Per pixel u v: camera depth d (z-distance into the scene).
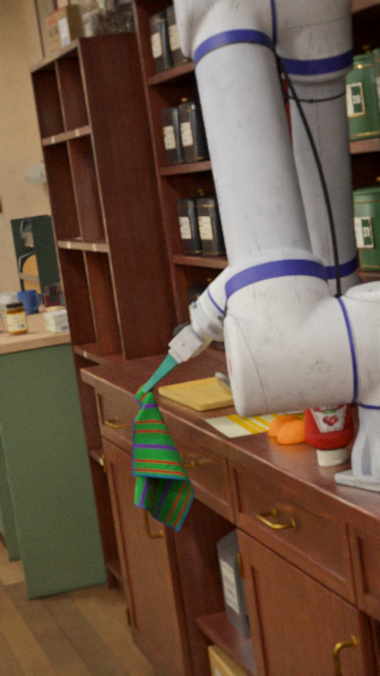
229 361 2.085
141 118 3.907
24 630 4.498
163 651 3.582
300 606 2.433
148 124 3.914
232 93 2.164
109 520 4.790
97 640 4.303
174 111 3.652
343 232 2.438
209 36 2.210
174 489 2.816
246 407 2.029
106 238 3.922
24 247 6.461
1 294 5.952
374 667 2.167
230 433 2.640
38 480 4.794
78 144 4.258
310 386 2.015
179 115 3.600
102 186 3.892
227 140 2.148
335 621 2.252
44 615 4.626
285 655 2.567
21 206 6.508
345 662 2.257
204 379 3.240
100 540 4.805
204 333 2.653
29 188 6.511
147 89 3.795
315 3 2.228
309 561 2.326
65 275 4.675
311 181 2.394
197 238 3.701
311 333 2.010
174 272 3.859
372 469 2.048
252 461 2.437
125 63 3.881
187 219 3.718
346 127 2.369
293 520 2.370
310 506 2.274
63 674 4.049
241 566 2.722
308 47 2.265
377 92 2.540
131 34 3.879
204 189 3.746
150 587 3.602
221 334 2.649
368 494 2.053
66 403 4.799
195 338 2.655
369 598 2.088
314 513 2.279
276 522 2.483
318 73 2.284
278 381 2.006
